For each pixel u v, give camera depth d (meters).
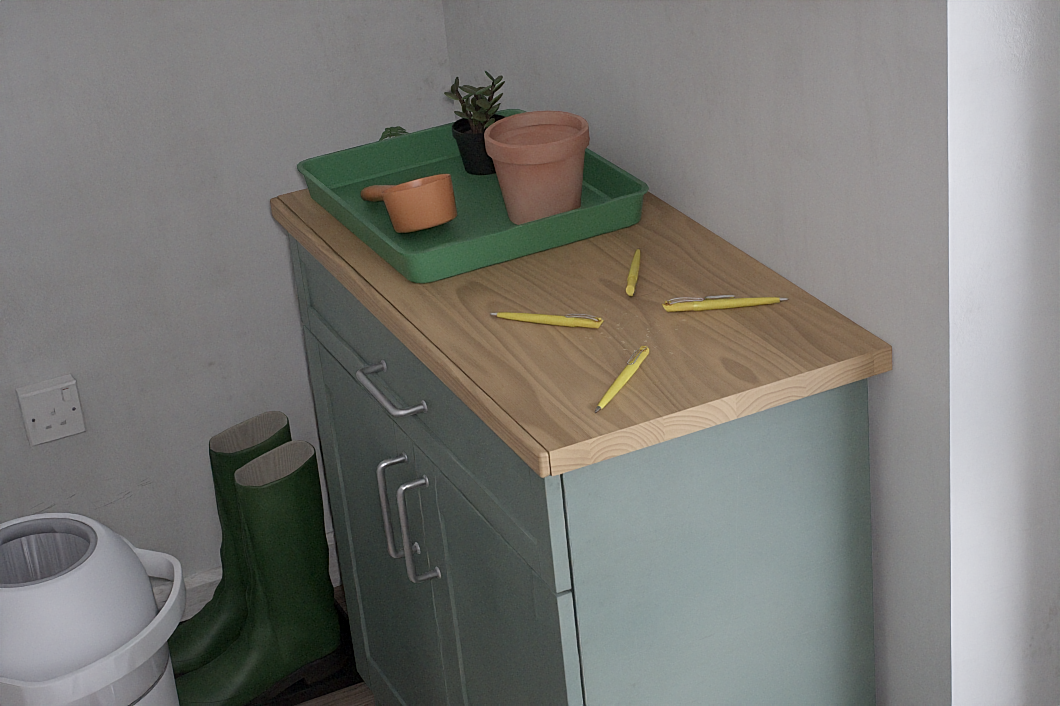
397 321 2.330
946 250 2.013
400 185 2.569
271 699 3.072
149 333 3.106
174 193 3.041
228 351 3.173
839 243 2.202
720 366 2.149
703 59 2.377
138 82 2.957
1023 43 1.955
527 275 2.407
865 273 2.168
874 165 2.094
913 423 2.160
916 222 2.050
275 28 3.014
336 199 2.561
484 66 3.021
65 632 2.445
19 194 2.942
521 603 2.246
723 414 2.093
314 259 2.631
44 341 3.040
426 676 2.694
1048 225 2.051
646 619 2.175
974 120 1.964
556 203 2.506
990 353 2.081
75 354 3.068
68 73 2.909
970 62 1.936
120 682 2.502
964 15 1.914
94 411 3.115
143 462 3.181
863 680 2.343
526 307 2.327
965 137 1.967
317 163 2.702
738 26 2.279
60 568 2.625
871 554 2.277
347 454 2.765
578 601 2.127
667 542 2.149
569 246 2.472
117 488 3.178
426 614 2.591
